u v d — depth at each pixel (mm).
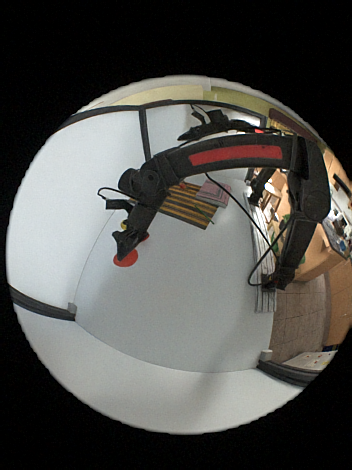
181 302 377
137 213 232
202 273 424
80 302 347
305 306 940
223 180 749
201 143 100
